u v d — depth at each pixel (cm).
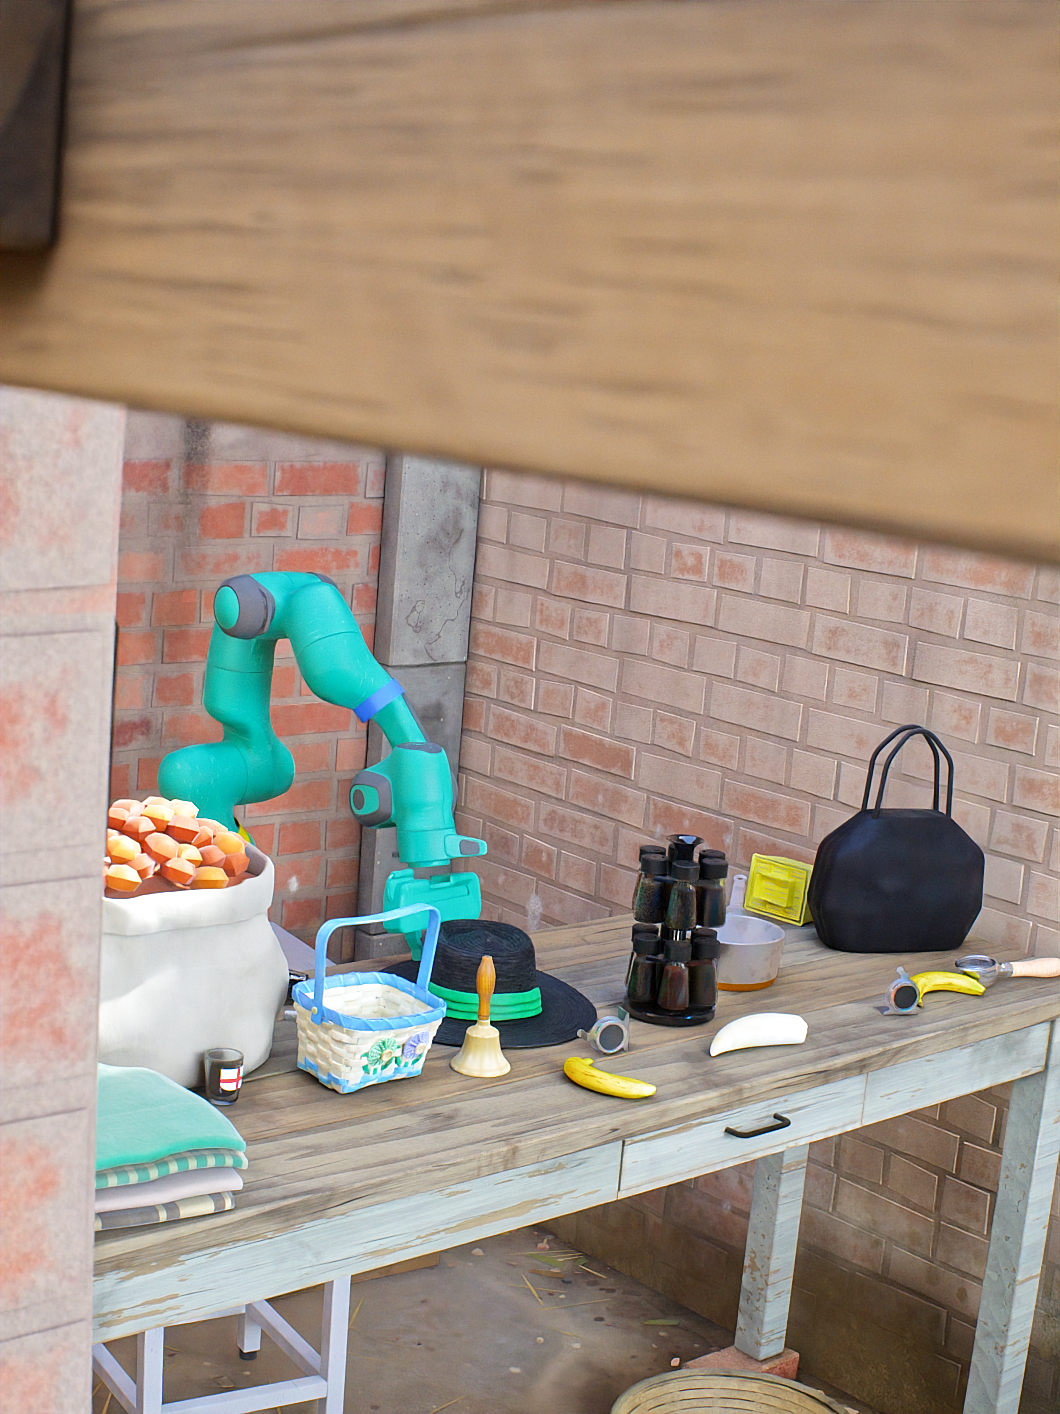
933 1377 397.7
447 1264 460.0
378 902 483.8
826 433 17.8
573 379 20.1
